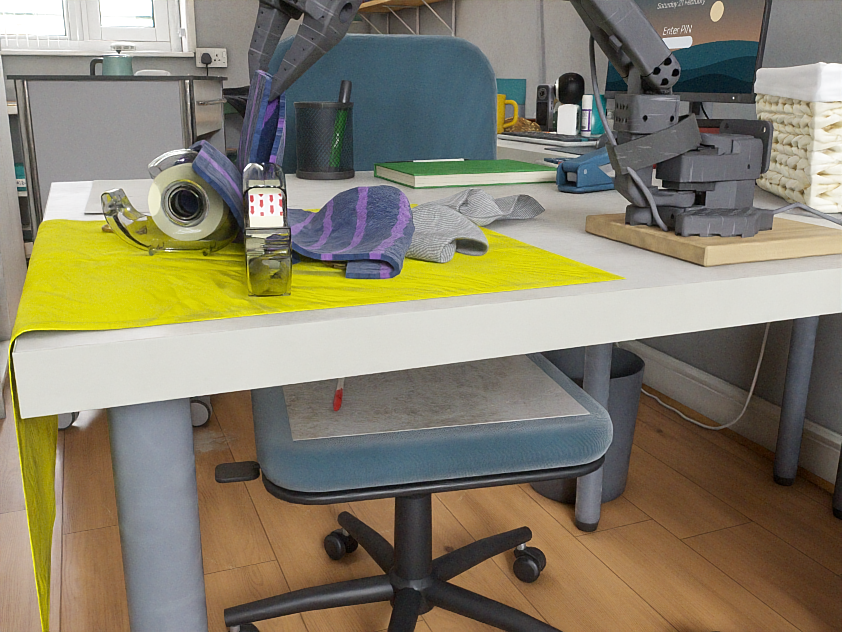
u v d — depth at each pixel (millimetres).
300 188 1011
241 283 527
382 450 960
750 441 2036
